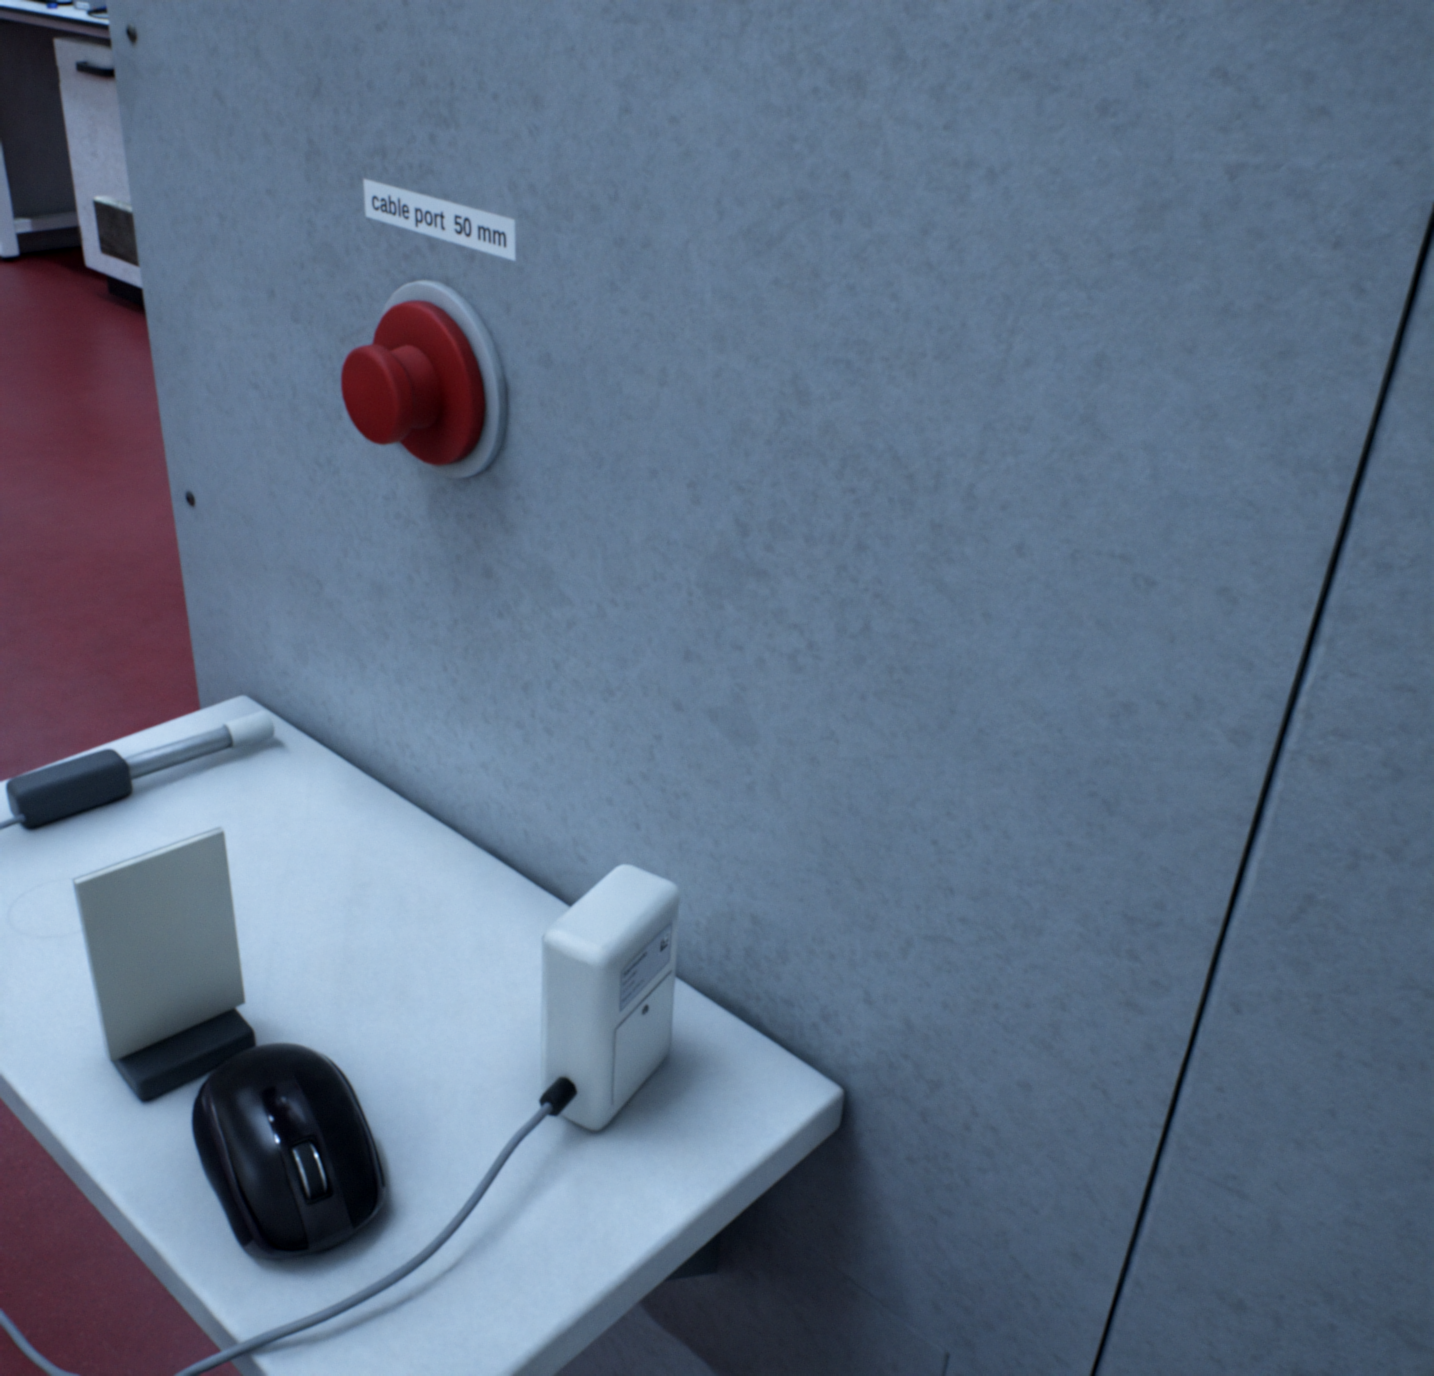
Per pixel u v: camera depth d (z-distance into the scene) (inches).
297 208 25.17
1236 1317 18.91
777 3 17.15
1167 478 15.72
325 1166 19.33
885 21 16.26
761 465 19.69
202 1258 19.20
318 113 23.88
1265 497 15.05
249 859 27.02
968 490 17.51
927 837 19.84
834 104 17.06
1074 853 18.22
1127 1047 18.67
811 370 18.57
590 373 21.44
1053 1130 20.05
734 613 21.00
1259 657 15.67
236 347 28.07
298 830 27.92
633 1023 21.08
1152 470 15.80
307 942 24.99
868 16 16.39
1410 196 13.20
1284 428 14.68
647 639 22.55
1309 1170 17.39
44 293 195.12
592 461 22.06
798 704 20.71
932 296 16.99
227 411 29.12
